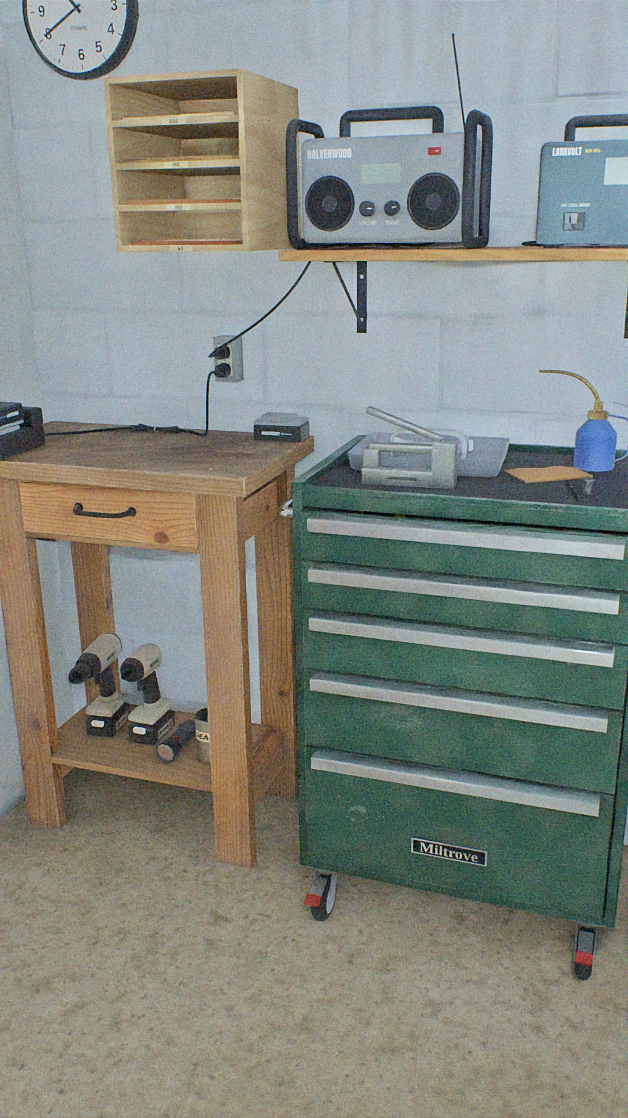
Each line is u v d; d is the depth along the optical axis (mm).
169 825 2394
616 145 1626
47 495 2074
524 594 1633
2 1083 1678
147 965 1941
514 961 1939
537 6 1807
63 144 2191
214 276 2175
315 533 1759
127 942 2004
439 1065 1702
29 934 2030
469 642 1693
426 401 2111
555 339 1984
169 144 2053
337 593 1784
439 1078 1676
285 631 2344
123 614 2551
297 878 2193
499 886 1872
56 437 2224
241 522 1976
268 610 2341
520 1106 1621
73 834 2364
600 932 2015
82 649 2561
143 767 2260
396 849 1922
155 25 2042
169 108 2038
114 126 1834
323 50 1951
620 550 1557
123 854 2286
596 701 1688
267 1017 1809
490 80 1871
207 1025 1793
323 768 1876
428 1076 1680
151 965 1940
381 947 1981
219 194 2110
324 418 2198
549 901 1847
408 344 2084
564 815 1779
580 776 1743
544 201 1682
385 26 1900
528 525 1925
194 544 1995
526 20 1820
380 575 1715
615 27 1778
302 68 1975
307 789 1945
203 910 2095
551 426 2042
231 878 2196
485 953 1961
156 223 2031
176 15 2023
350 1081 1672
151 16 2042
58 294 2315
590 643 1659
